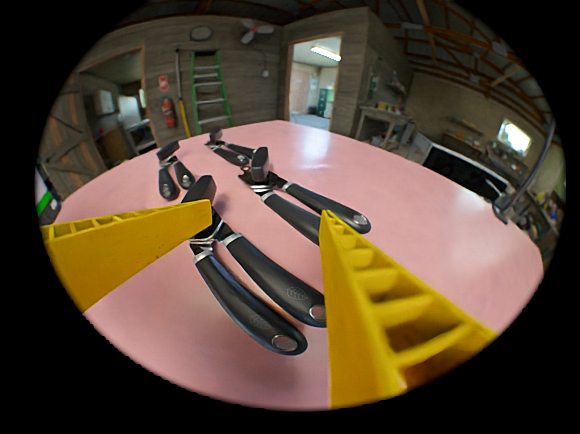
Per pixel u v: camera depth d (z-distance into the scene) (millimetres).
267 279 90
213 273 88
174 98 1263
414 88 2793
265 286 86
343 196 206
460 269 92
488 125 1646
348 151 356
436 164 660
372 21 688
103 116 980
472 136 2211
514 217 675
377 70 1285
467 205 197
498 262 71
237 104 2070
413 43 1814
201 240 116
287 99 2316
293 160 291
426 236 144
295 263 121
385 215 177
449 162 606
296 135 442
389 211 183
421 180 265
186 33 632
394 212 182
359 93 1467
